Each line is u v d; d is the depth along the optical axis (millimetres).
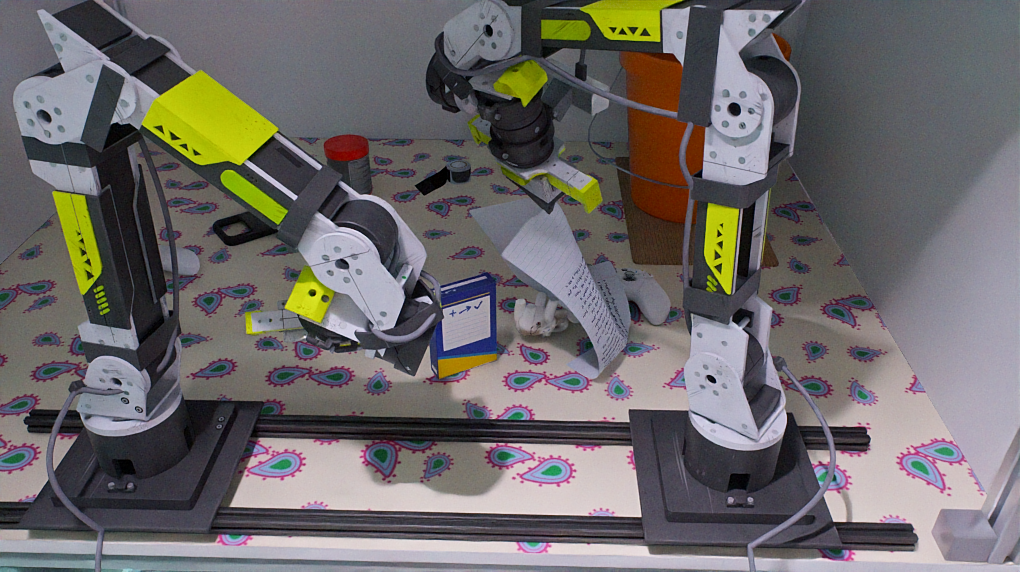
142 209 711
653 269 1231
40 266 1232
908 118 1054
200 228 1332
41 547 808
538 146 826
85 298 708
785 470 829
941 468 889
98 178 647
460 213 1379
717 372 754
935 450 912
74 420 918
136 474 821
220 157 603
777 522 787
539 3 714
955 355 926
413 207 1397
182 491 802
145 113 599
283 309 794
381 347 676
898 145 1082
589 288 957
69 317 1121
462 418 923
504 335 1090
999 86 848
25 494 853
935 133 982
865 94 1194
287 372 1023
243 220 1328
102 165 654
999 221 843
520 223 1003
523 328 1048
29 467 885
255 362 1039
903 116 1069
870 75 1178
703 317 742
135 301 730
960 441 912
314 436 919
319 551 800
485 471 882
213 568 835
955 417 924
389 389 996
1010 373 819
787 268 1235
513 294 1173
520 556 796
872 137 1167
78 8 600
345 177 1385
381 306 654
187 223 1347
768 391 796
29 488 860
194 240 1300
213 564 831
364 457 899
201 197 1426
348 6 1504
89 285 697
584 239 1307
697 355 760
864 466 891
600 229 1335
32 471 880
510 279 1206
